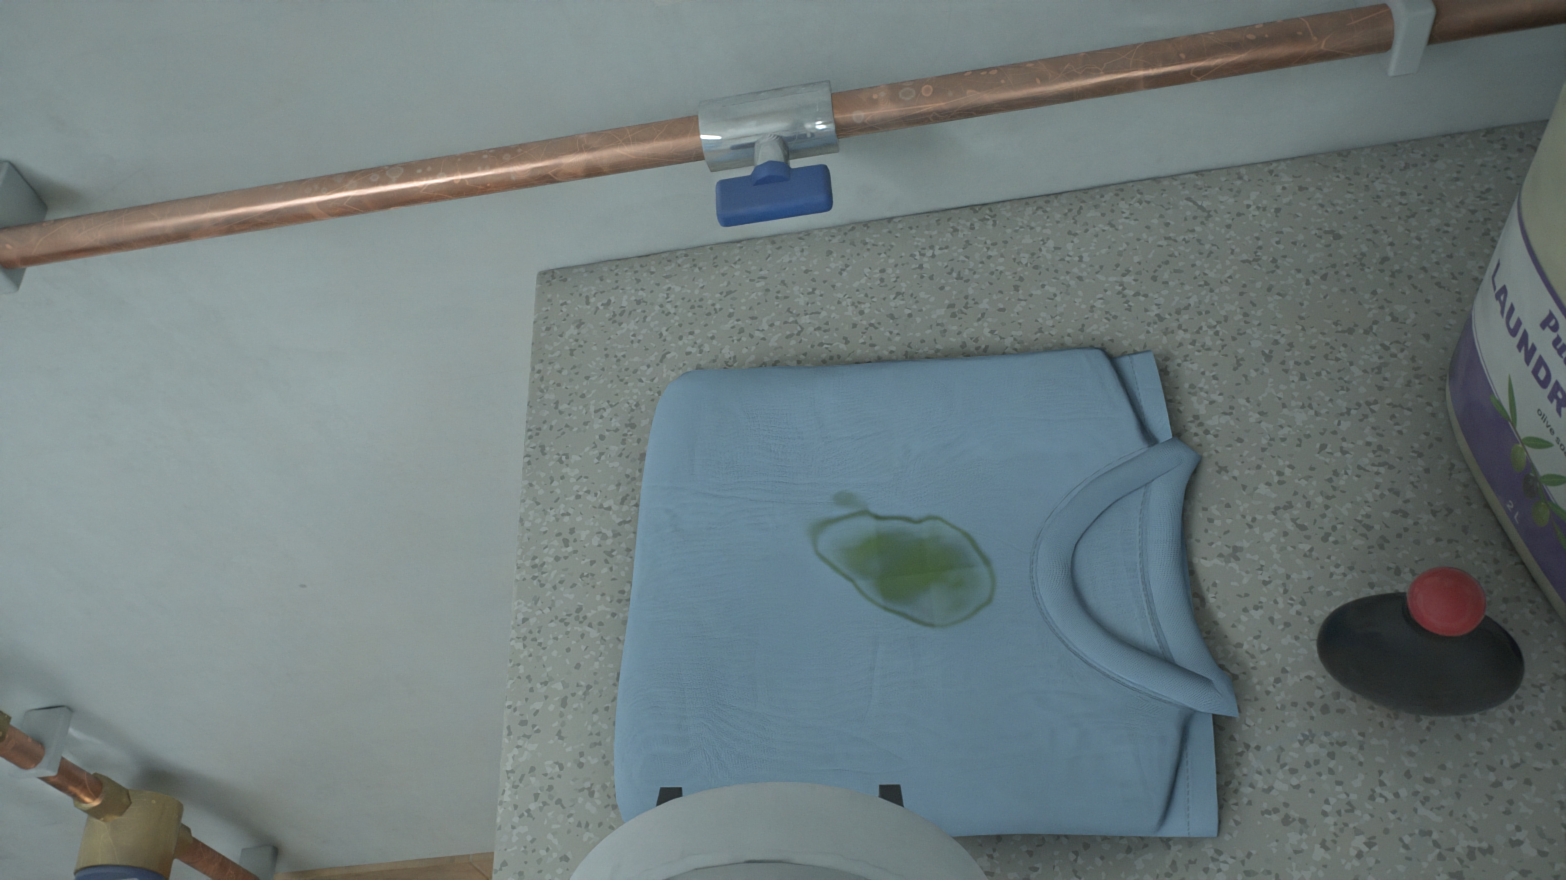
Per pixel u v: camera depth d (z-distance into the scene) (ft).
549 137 1.911
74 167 1.921
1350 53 1.641
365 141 1.903
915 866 0.661
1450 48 1.846
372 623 3.094
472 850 4.427
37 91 1.807
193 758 3.700
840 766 1.517
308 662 3.245
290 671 3.281
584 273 2.102
